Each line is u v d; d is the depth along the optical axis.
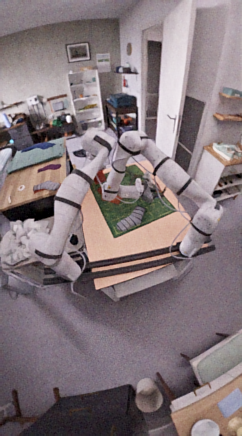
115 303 1.304
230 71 0.896
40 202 1.027
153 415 0.695
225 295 1.286
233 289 1.312
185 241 0.687
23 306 1.238
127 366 0.964
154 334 1.126
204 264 1.503
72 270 0.619
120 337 1.117
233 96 0.980
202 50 0.898
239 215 1.885
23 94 2.454
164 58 1.264
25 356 0.949
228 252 1.567
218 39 0.712
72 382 0.859
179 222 0.918
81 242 0.968
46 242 0.435
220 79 0.951
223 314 1.178
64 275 0.603
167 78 1.318
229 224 1.800
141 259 0.783
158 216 0.946
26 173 1.135
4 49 1.596
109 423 0.399
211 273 1.438
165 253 0.787
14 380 0.792
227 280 1.376
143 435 0.436
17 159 1.252
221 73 0.907
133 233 0.879
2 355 0.913
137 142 0.535
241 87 1.031
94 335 1.124
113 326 1.176
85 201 1.041
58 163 1.188
